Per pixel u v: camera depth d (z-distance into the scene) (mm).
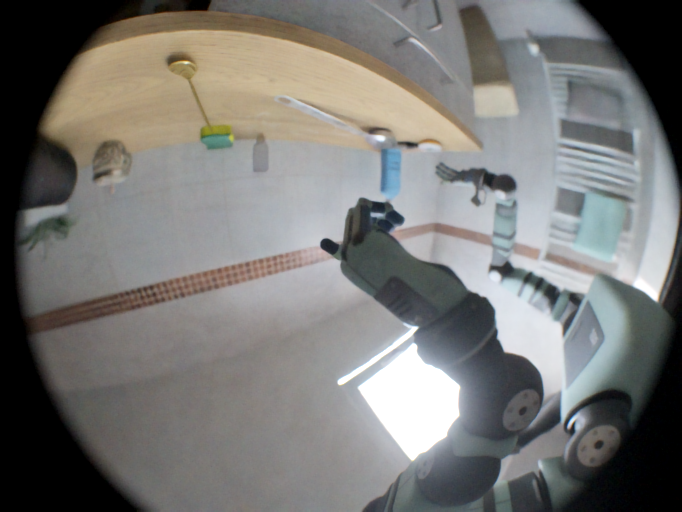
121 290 281
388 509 69
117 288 271
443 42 256
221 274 490
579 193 459
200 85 133
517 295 430
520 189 724
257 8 77
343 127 335
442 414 713
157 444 198
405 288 113
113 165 148
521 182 710
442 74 279
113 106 71
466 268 1090
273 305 638
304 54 127
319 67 154
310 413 521
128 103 87
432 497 52
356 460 423
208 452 281
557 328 612
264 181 503
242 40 86
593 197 361
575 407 81
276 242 581
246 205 490
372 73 168
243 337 585
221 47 85
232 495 195
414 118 312
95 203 191
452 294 105
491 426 64
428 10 197
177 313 418
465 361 90
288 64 141
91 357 178
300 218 612
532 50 309
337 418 534
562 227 571
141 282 325
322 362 680
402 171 865
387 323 911
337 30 136
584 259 482
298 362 648
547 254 659
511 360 87
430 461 76
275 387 549
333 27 131
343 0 115
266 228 548
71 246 144
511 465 372
